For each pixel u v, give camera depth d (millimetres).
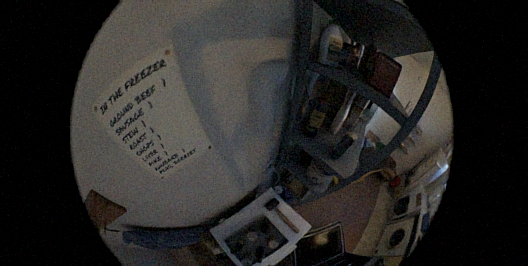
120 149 88
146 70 84
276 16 161
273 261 384
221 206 628
